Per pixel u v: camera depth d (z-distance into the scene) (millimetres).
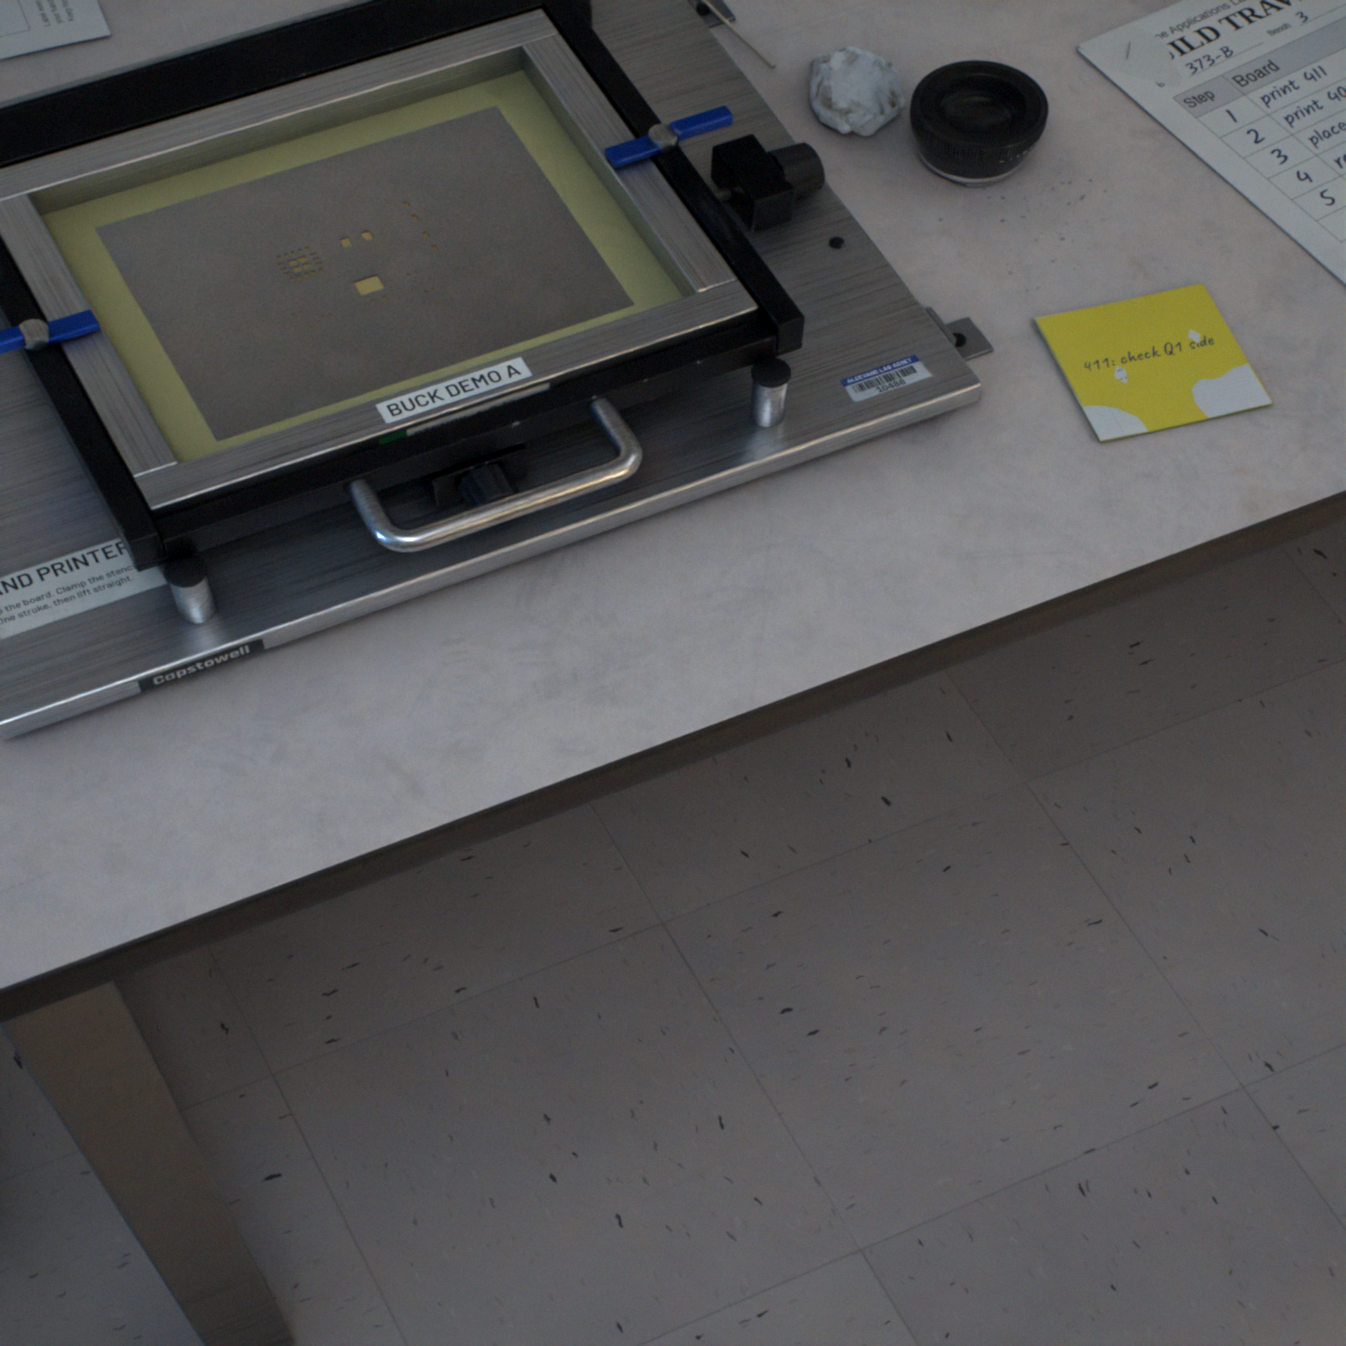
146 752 1011
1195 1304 1796
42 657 1006
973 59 1216
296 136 1098
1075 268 1149
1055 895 1963
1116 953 1938
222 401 1024
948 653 1052
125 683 1002
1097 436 1097
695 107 1166
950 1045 1897
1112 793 2011
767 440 1067
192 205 1079
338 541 1037
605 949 1935
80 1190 1830
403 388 1029
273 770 1007
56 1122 1857
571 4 1119
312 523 1042
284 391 1027
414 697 1026
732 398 1078
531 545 1041
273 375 1031
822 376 1085
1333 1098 1879
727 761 2023
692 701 1026
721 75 1177
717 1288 1797
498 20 1117
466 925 1944
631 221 1074
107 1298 1789
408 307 1051
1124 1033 1903
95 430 994
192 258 1063
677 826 1991
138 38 1217
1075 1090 1879
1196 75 1210
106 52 1211
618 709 1024
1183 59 1215
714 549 1065
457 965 1926
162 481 982
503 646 1039
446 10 1116
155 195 1081
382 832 993
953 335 1100
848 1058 1890
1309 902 1963
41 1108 1862
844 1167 1845
